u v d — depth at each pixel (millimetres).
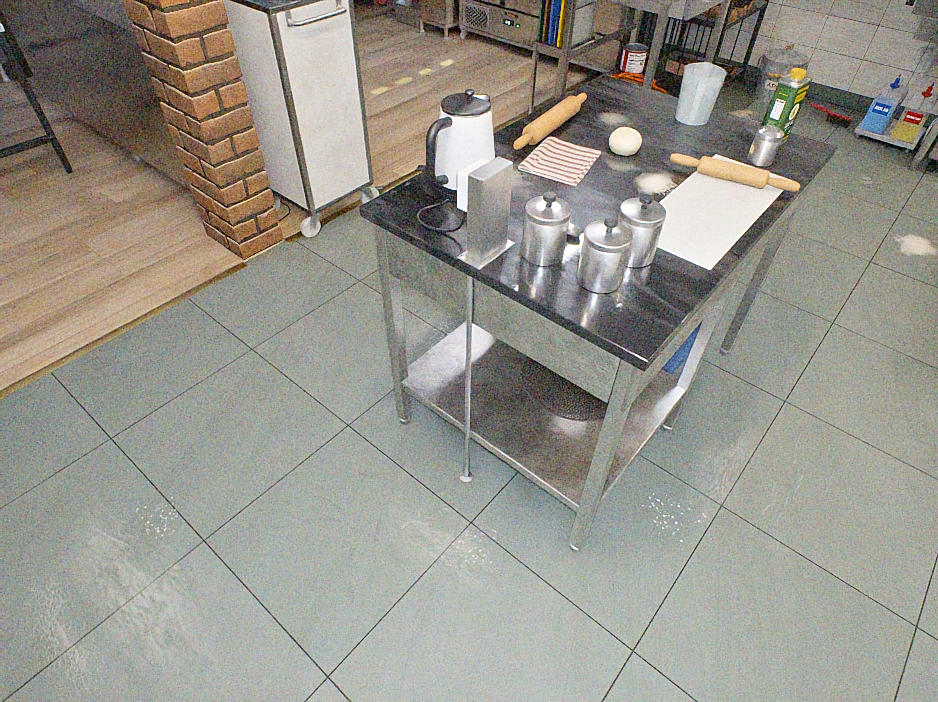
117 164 3287
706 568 1721
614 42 4011
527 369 1932
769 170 1617
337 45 2407
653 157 1656
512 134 1738
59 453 1955
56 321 2395
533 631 1588
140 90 2627
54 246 2747
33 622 1579
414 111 3838
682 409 2136
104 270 2630
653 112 1864
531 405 1834
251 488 1876
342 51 2439
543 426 1778
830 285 2654
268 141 2624
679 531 1800
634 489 1900
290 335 2364
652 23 4210
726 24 3559
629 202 1262
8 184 3119
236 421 2060
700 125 1805
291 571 1690
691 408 2140
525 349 1357
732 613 1632
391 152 3445
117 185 3133
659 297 1230
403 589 1661
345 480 1903
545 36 3463
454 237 1367
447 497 1866
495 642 1566
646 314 1192
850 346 2381
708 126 1801
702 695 1488
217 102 2248
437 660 1533
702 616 1624
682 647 1567
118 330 2362
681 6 3039
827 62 3938
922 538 1799
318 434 2028
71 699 1455
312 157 2578
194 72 2128
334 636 1569
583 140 1720
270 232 2732
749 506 1865
